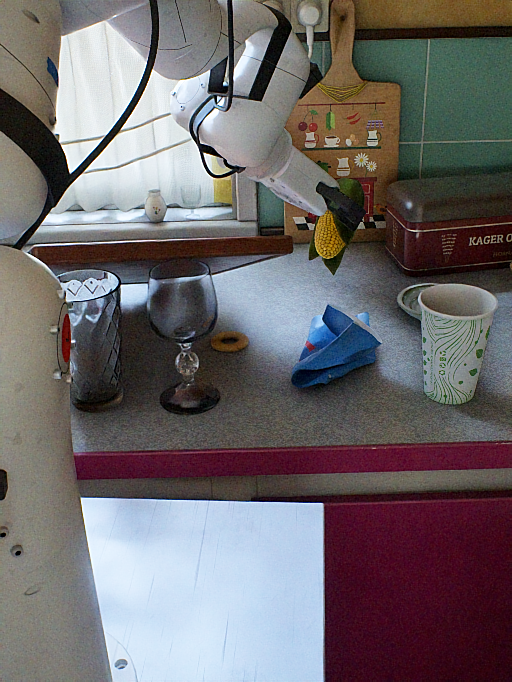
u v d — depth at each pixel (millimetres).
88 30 1166
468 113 1201
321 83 1154
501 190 1109
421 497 829
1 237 424
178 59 701
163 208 1268
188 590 597
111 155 1268
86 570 448
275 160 961
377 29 1140
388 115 1172
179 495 841
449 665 946
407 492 839
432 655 937
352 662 942
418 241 1101
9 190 395
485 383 882
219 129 835
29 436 368
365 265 1172
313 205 1012
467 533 846
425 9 1137
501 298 1065
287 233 1242
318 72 966
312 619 570
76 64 1202
